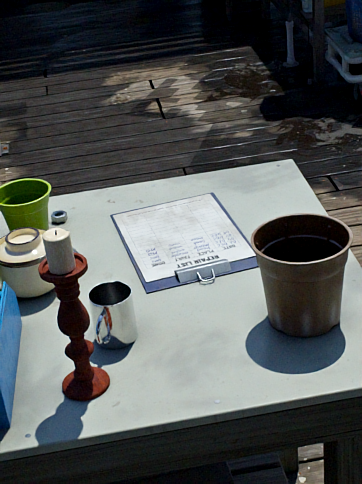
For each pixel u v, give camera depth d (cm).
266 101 456.4
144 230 180.3
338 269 139.5
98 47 559.2
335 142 406.2
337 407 136.1
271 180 194.8
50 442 130.2
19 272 158.9
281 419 135.5
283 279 139.2
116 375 142.0
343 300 153.5
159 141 426.6
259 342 145.7
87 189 390.0
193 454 136.3
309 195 187.2
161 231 179.2
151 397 136.6
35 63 544.3
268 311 148.3
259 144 412.6
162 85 490.7
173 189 195.7
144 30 580.2
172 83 491.9
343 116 430.7
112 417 133.5
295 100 453.8
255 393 135.0
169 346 147.2
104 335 146.7
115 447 133.2
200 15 596.7
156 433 133.2
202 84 486.1
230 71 498.7
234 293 158.6
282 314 144.3
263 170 199.3
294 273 137.6
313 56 466.7
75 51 556.8
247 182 195.1
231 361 142.2
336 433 138.8
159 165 403.8
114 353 147.0
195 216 183.2
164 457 135.7
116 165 408.2
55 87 504.6
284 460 232.3
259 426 135.5
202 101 465.2
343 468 148.5
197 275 163.5
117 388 139.2
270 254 149.8
